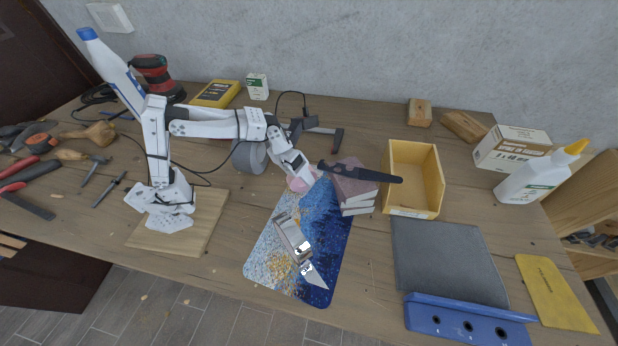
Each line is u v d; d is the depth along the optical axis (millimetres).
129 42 820
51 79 881
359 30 610
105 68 488
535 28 524
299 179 447
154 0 681
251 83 703
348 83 740
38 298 865
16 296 801
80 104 761
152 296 1080
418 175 510
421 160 517
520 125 713
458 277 355
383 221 438
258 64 765
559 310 331
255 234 427
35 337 983
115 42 834
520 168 413
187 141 619
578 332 315
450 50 597
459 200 466
